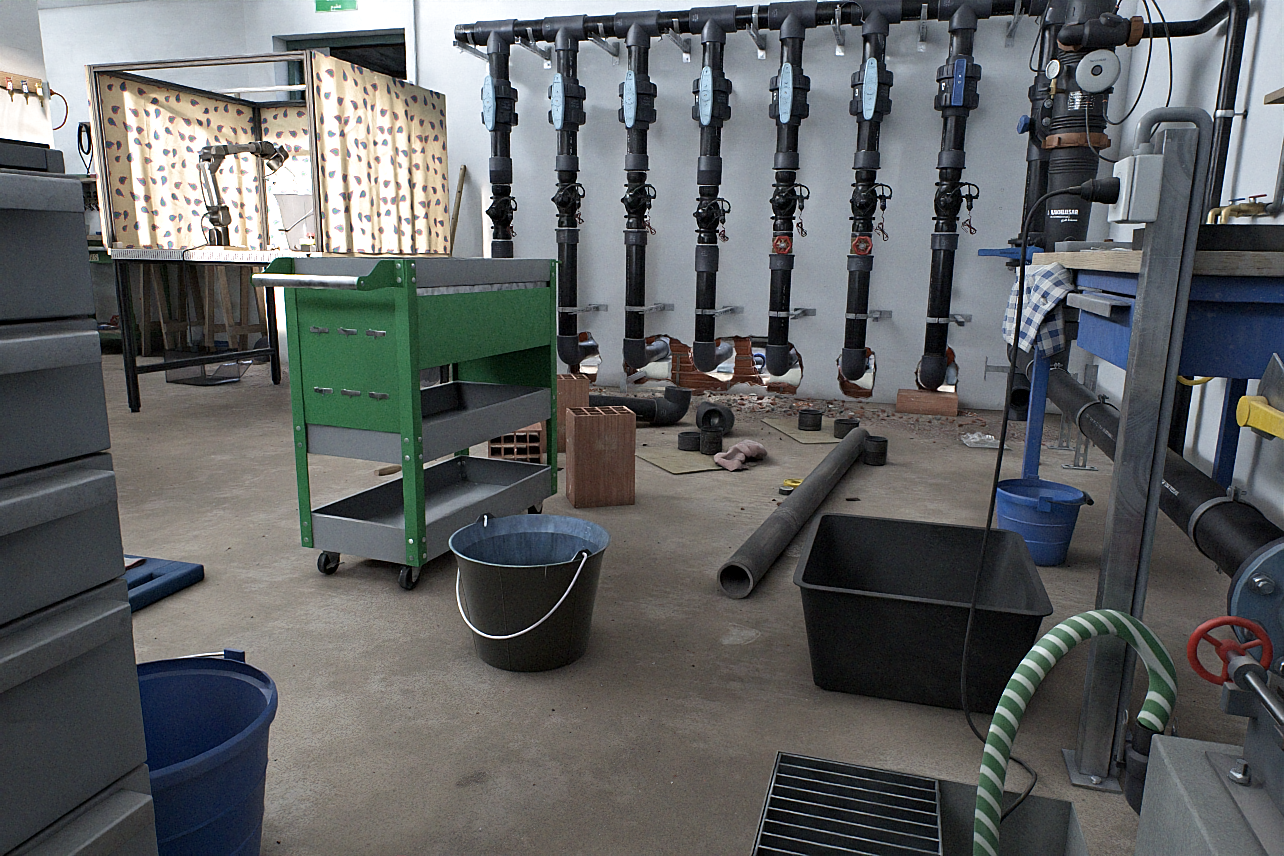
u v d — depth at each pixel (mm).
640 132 4650
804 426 3993
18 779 661
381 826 1223
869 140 4326
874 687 1591
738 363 5067
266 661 1702
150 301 6484
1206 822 948
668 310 5045
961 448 3697
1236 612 1223
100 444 708
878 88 4248
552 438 2587
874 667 1577
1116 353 1507
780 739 1458
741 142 4748
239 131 4749
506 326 2289
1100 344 1631
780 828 1246
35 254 644
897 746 1443
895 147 4533
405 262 1871
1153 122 1177
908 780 1364
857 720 1522
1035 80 4100
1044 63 4054
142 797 742
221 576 2135
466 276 2096
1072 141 3207
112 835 707
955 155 4222
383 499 2413
